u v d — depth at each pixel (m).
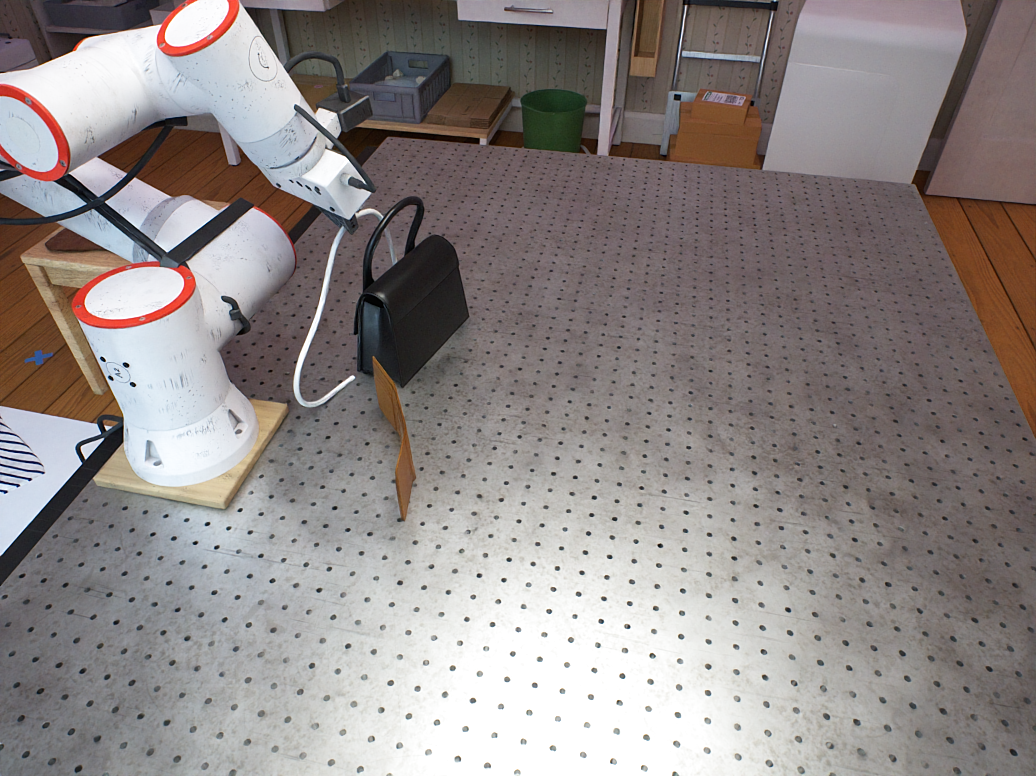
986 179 2.821
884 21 1.690
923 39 1.652
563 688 0.642
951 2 1.833
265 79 0.635
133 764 0.591
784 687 0.641
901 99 1.738
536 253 1.207
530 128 2.877
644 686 0.643
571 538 0.765
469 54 3.239
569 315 1.072
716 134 2.703
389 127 2.951
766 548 0.755
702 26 2.949
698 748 0.602
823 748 0.601
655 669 0.655
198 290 0.743
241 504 0.800
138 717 0.623
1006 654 0.664
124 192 0.813
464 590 0.717
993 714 0.622
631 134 3.291
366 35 3.290
